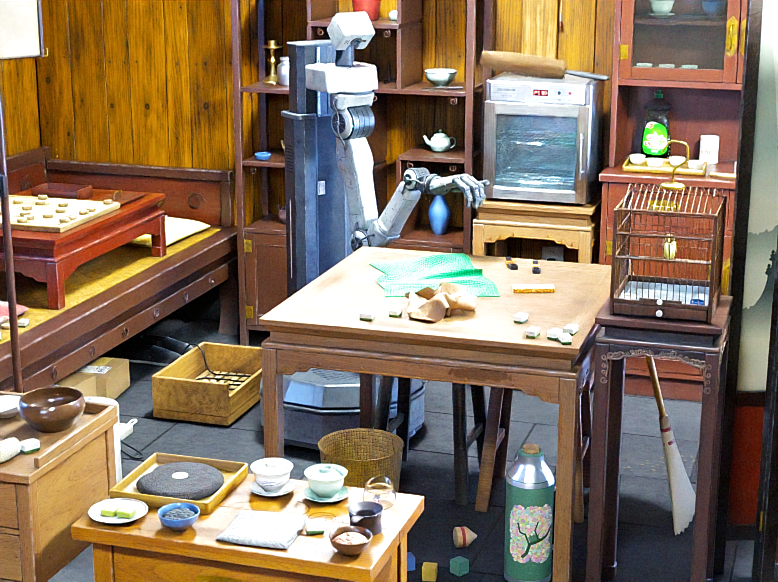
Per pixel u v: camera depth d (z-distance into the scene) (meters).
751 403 3.919
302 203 4.902
